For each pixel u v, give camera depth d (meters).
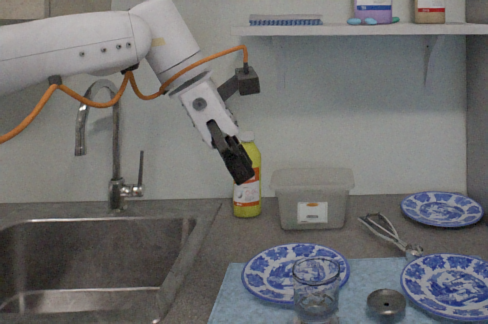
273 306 0.836
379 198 1.319
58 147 1.311
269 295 0.841
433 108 1.364
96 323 0.795
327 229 1.135
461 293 0.859
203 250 1.039
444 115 1.365
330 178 1.165
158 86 1.327
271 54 1.344
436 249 1.039
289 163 1.341
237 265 0.970
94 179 1.314
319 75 1.350
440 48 1.368
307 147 1.345
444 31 1.127
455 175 1.364
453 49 1.370
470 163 1.316
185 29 0.720
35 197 1.306
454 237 1.093
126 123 1.321
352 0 1.358
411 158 1.359
